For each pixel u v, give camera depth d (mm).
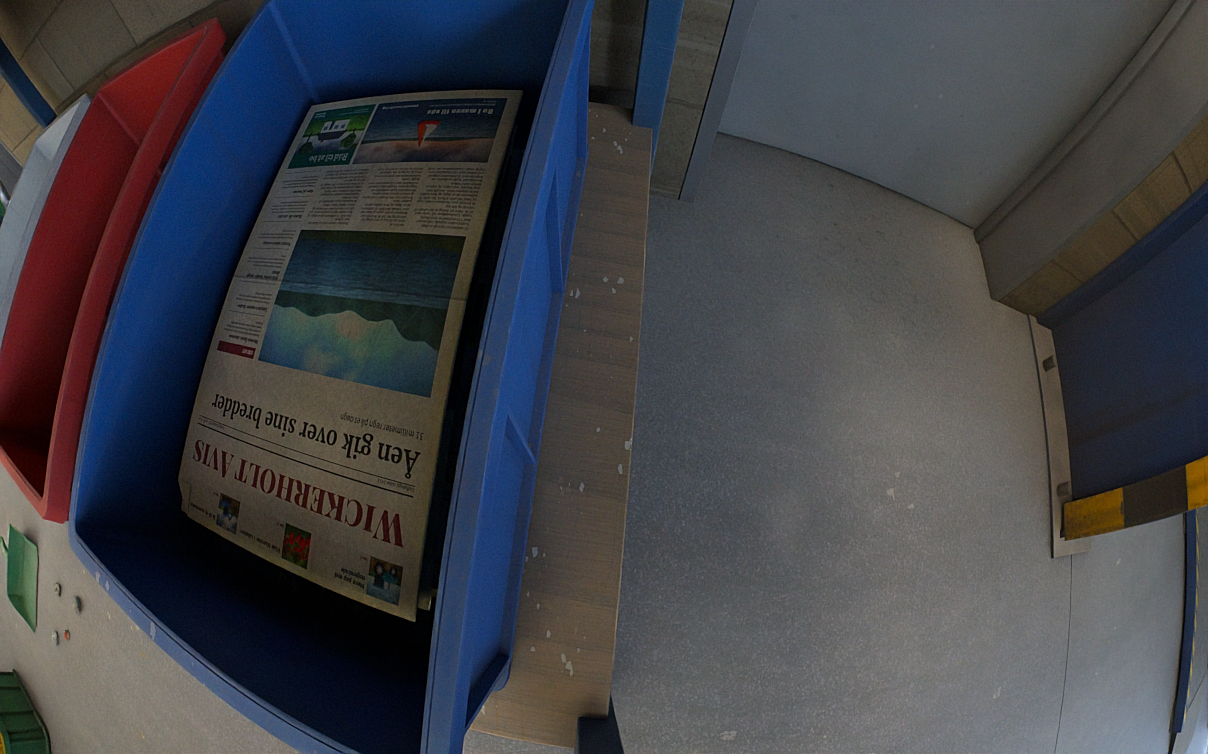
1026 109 502
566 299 468
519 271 229
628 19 479
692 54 511
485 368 215
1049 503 664
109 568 162
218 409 294
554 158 273
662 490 639
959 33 463
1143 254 412
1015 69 453
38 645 364
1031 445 698
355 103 394
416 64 407
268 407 299
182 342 298
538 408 416
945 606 604
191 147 264
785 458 662
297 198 358
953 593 610
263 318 318
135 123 385
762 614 598
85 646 428
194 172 276
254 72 322
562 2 338
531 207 240
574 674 374
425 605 300
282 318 319
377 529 280
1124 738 453
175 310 283
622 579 604
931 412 699
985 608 602
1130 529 652
